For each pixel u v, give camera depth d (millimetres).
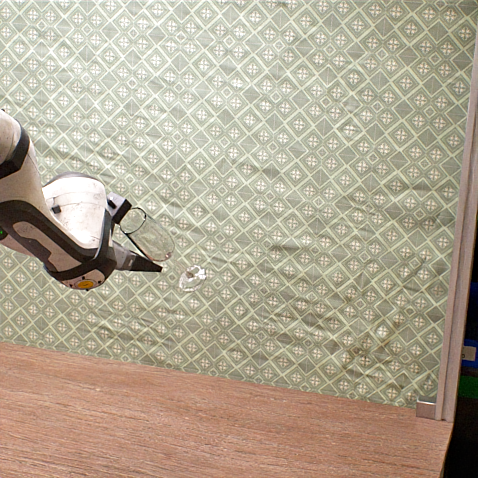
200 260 2515
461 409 3098
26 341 2698
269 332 2513
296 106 2362
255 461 2197
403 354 2438
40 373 2548
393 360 2448
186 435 2289
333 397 2501
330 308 2458
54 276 1720
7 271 2663
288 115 2372
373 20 2271
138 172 2502
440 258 2360
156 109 2452
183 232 2509
